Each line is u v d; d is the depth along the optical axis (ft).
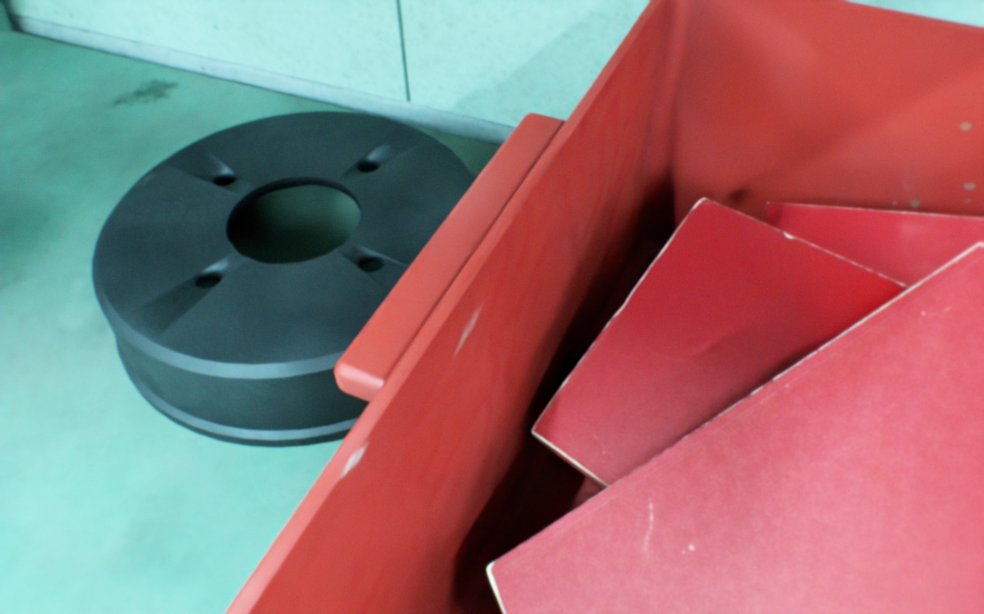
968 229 1.036
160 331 1.107
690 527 0.765
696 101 1.197
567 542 0.806
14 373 1.261
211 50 1.876
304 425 1.145
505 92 1.634
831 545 0.709
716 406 0.900
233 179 1.497
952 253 1.025
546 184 0.813
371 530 0.652
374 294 1.150
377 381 0.637
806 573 0.706
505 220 0.744
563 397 0.974
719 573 0.735
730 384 0.906
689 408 0.911
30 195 1.563
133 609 1.001
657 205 1.354
